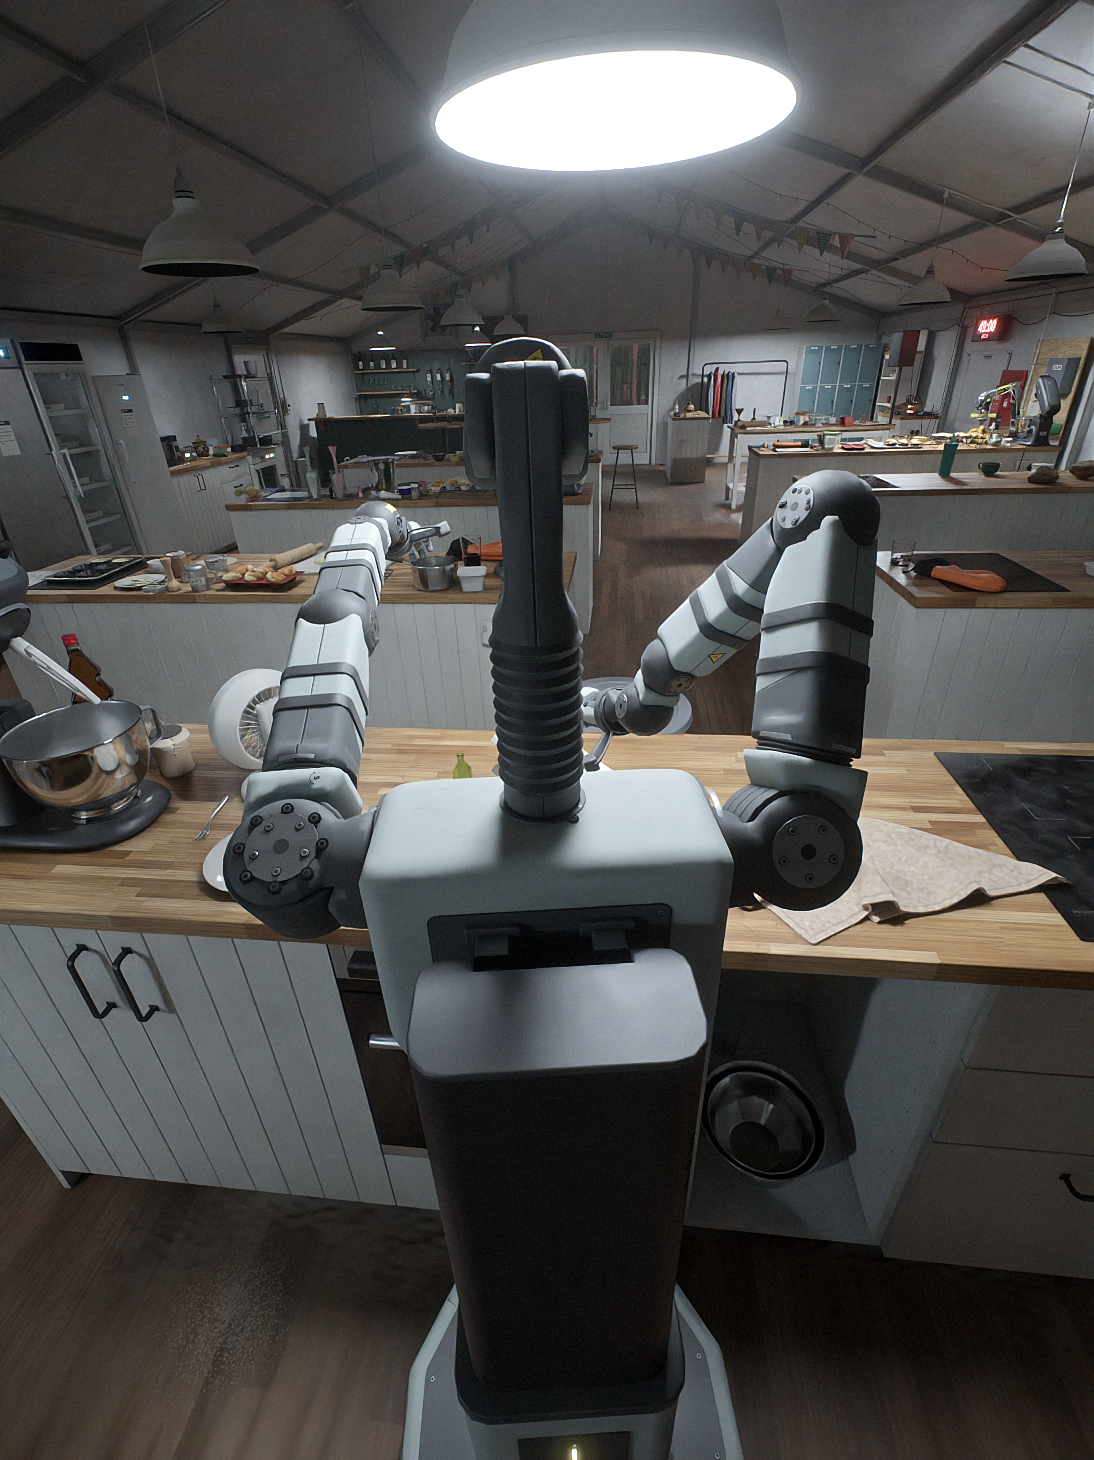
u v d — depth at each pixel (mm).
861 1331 1283
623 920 472
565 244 10779
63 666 2863
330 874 526
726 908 485
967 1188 1180
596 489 6066
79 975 1162
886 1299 1325
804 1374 1232
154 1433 1193
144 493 5806
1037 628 2294
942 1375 1224
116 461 5451
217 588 2674
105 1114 1380
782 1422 1178
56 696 2944
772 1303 1326
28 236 4432
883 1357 1249
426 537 1031
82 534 5152
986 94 3840
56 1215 1512
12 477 4525
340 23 3679
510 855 470
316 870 527
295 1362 1272
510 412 369
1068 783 1270
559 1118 400
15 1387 1255
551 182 7950
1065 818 1177
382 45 3947
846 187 6011
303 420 10284
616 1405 586
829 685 552
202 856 1174
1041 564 2565
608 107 849
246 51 3568
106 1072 1302
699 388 11561
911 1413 1182
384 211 6653
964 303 8082
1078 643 2304
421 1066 382
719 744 1453
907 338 7879
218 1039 1209
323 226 6378
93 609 2712
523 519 396
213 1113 1332
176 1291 1378
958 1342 1264
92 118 3586
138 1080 1304
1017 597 2241
